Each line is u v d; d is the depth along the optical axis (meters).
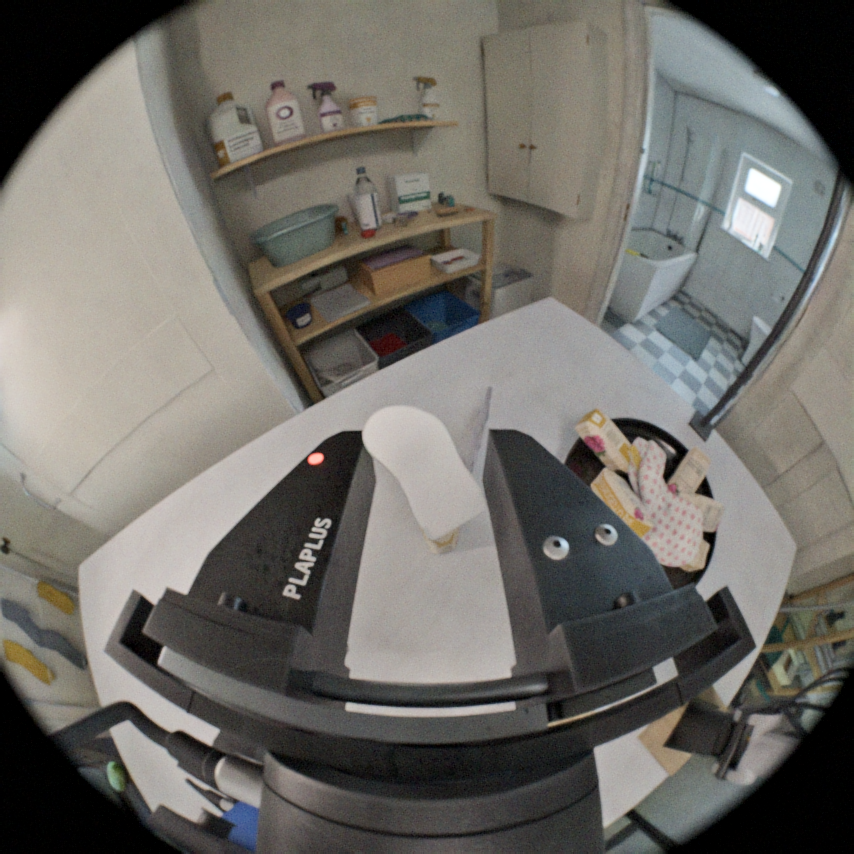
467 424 0.480
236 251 0.759
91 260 0.164
